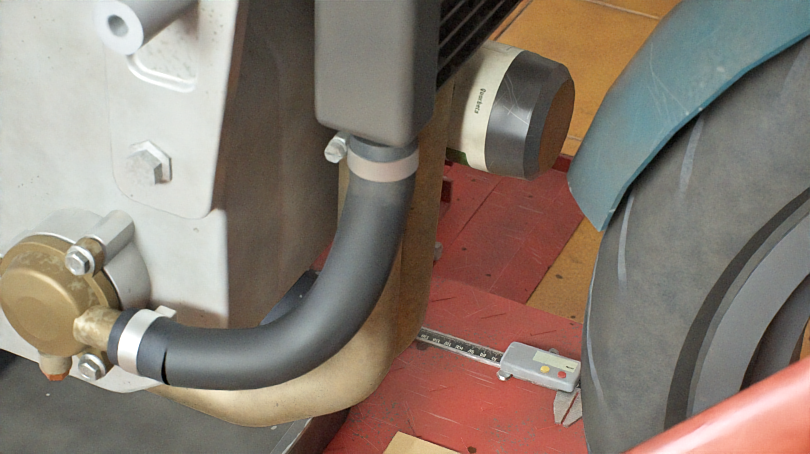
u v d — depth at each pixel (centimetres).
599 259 74.2
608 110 69.7
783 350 73.0
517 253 164.8
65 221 69.3
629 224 70.3
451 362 122.9
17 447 112.9
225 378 65.3
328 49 57.8
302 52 68.8
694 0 65.7
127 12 54.4
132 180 63.0
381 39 56.4
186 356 65.5
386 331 79.0
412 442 115.0
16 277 68.0
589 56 201.9
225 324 70.2
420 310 82.9
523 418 118.1
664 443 47.8
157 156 62.5
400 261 77.4
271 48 67.1
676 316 69.9
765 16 60.7
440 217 168.7
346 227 62.6
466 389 120.4
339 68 58.0
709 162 65.3
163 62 60.5
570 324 127.2
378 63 57.1
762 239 66.8
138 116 62.1
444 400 119.3
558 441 116.2
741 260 67.6
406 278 81.3
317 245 77.2
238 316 71.0
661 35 66.9
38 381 118.6
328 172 75.6
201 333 66.0
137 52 60.8
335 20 56.9
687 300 69.1
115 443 113.6
